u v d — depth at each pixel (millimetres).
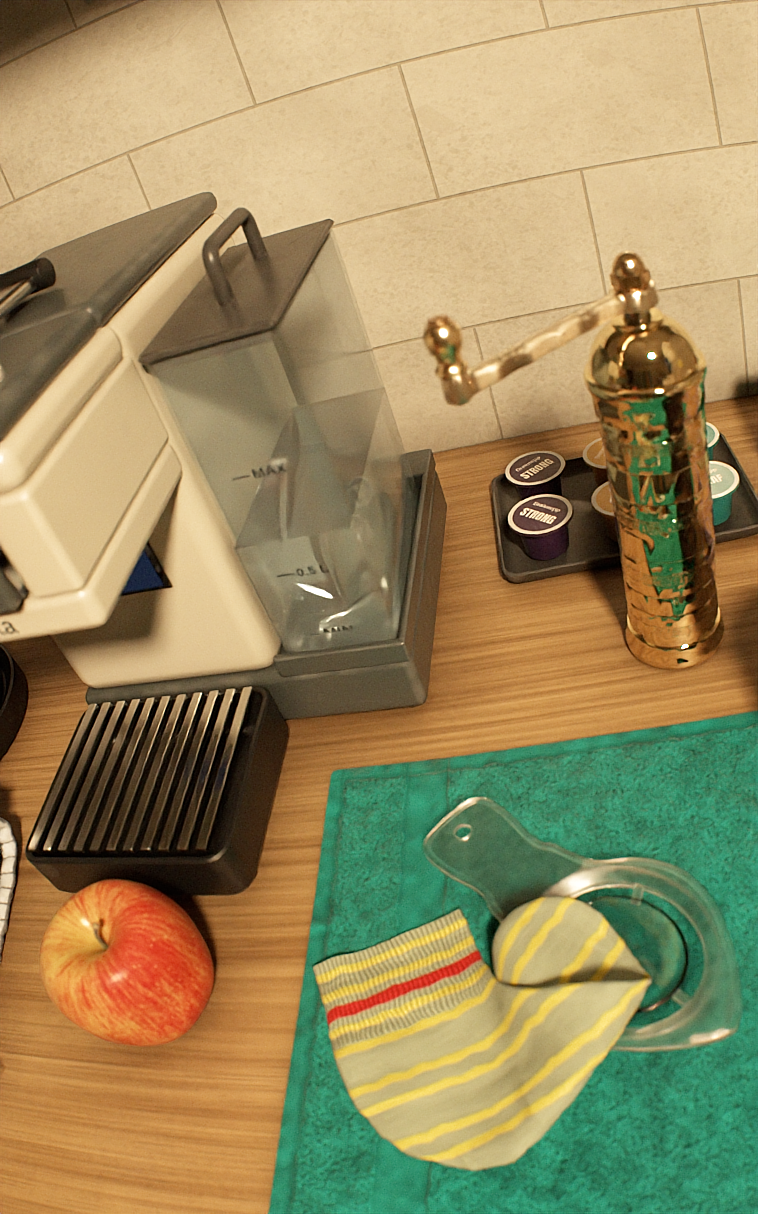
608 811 389
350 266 587
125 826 414
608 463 390
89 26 473
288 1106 319
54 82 499
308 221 566
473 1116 294
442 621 531
